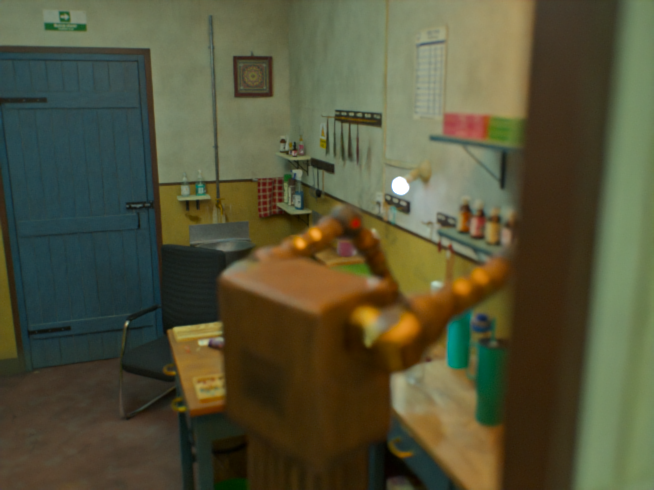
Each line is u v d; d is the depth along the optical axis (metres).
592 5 0.619
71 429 3.475
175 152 4.206
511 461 0.814
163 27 4.012
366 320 1.201
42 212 4.026
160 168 4.196
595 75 0.631
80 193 4.077
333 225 1.613
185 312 3.616
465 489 1.594
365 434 1.309
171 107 4.135
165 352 3.463
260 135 4.374
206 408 2.090
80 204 4.092
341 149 3.294
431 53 2.470
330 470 1.349
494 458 1.701
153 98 4.087
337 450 1.255
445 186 2.456
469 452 1.729
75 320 4.230
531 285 0.745
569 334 0.695
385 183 2.984
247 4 4.154
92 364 4.302
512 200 2.055
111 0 3.878
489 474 1.630
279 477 1.349
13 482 3.004
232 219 4.438
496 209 1.894
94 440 3.365
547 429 0.738
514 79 1.995
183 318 3.626
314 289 1.264
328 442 1.231
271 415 1.305
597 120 0.644
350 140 3.176
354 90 3.256
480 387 1.842
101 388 3.954
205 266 3.544
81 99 3.944
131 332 4.389
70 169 4.026
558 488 0.742
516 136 1.680
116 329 4.335
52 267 4.119
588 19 0.625
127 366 3.403
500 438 0.833
